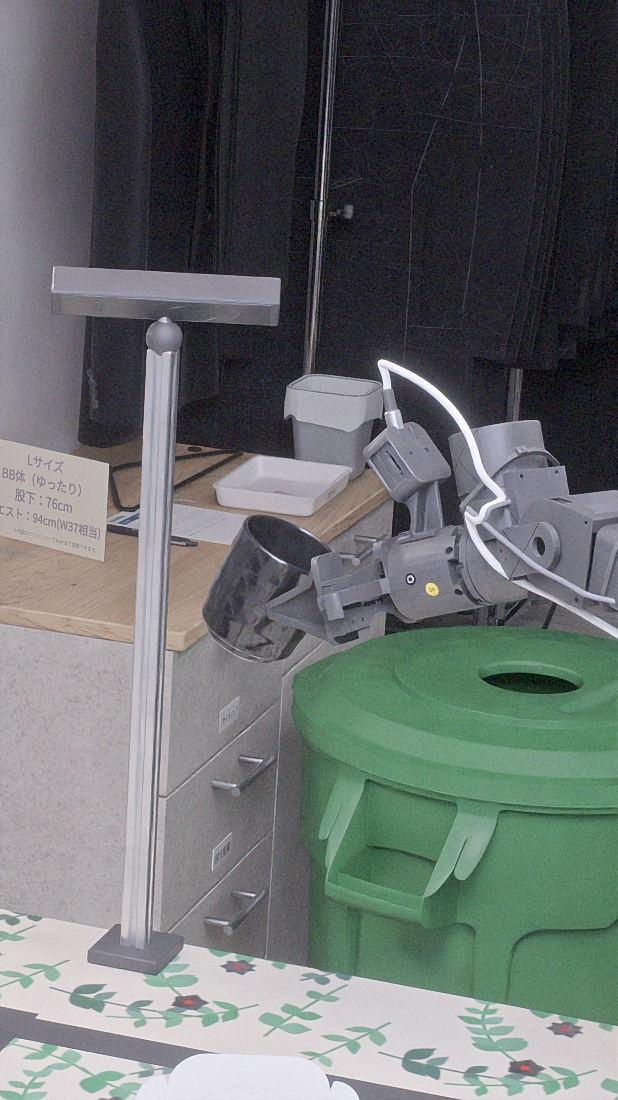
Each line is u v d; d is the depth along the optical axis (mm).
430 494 1859
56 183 3929
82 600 3339
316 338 4216
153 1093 1597
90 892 3350
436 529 1854
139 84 3504
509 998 3243
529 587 1784
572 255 4734
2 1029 2053
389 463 1851
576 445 5677
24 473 3566
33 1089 1961
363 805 3236
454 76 4126
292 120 3845
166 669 3250
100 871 3338
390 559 1860
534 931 3216
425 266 4212
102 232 3590
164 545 2102
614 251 4960
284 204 3864
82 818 3329
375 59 4156
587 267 4739
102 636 3264
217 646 3396
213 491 3907
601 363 5843
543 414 5686
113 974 2162
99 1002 2110
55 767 3325
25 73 3772
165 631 2131
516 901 3190
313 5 4164
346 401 3951
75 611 3292
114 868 3331
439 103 4143
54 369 4017
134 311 2053
